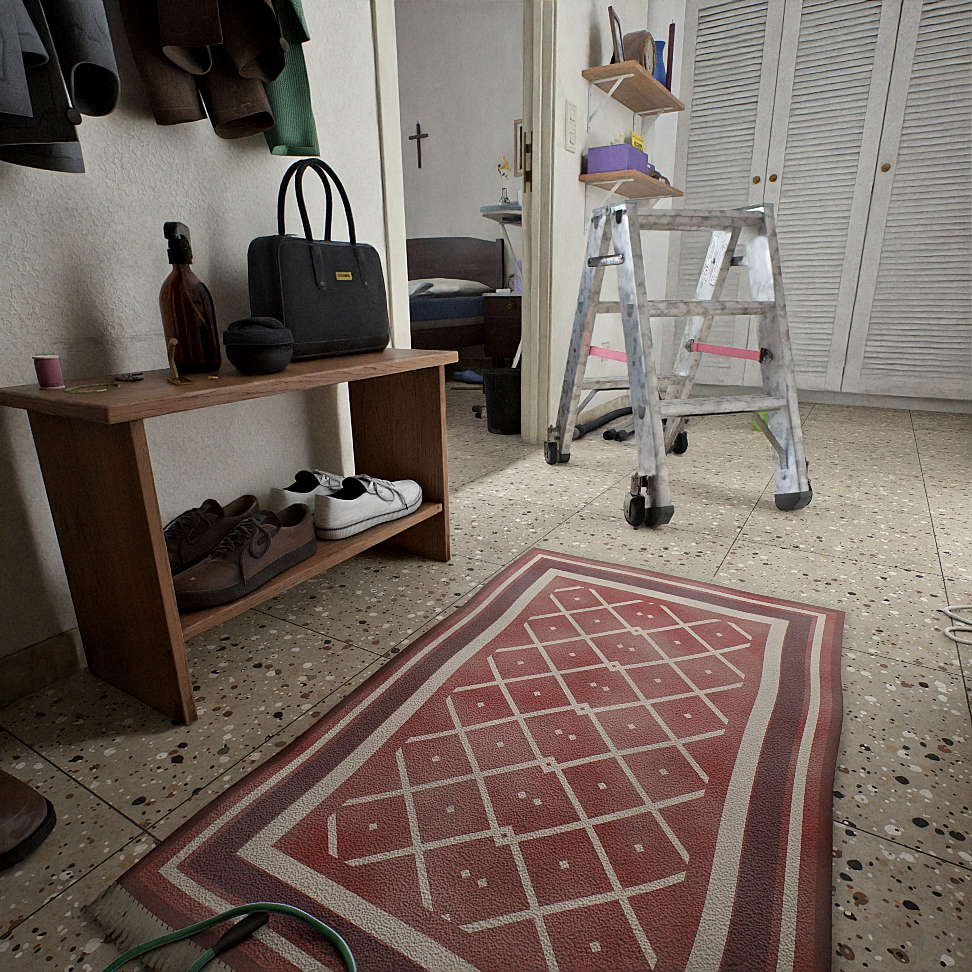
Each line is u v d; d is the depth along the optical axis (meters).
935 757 0.781
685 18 2.952
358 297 1.161
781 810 0.692
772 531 1.509
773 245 1.612
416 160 4.565
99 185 0.917
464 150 4.349
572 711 0.866
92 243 0.921
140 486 0.749
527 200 2.148
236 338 0.891
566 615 1.121
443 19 4.177
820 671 0.941
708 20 2.909
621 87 2.294
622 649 1.013
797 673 0.936
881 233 2.784
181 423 1.084
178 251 0.901
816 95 2.778
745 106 2.926
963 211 2.627
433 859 0.643
